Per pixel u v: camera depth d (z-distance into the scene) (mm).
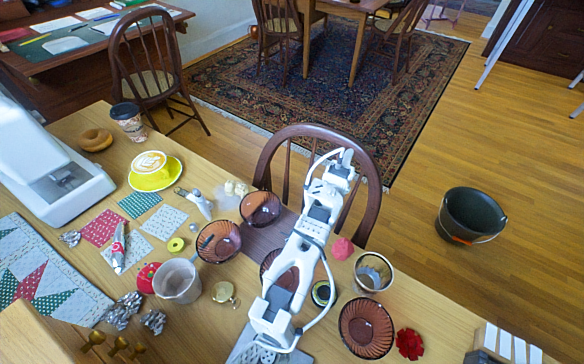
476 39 3465
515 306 1295
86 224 658
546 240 1542
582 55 2670
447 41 3375
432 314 552
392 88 2576
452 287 1344
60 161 583
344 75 2709
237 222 679
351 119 2226
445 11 4155
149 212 689
